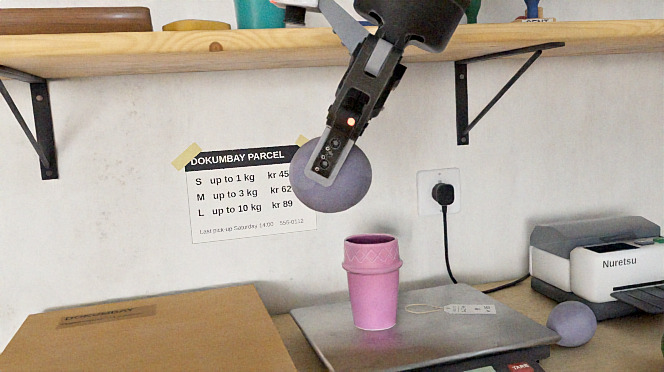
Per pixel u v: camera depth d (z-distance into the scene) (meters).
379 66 0.362
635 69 1.116
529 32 0.713
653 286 0.869
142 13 0.618
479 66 1.029
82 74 0.815
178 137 0.907
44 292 0.881
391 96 0.992
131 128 0.888
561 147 1.092
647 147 1.143
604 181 1.126
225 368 0.627
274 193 0.955
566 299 0.913
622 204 1.143
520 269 1.098
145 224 0.909
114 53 0.593
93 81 0.866
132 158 0.893
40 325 0.797
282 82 0.940
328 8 0.413
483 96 1.037
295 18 0.422
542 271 0.971
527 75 1.056
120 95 0.878
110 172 0.887
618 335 0.812
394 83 0.404
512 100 1.054
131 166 0.894
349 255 0.772
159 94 0.893
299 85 0.948
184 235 0.927
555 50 0.909
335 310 0.866
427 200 1.022
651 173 1.153
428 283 1.051
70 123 0.864
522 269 1.099
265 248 0.964
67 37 0.579
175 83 0.897
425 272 1.046
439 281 1.056
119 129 0.883
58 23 0.598
